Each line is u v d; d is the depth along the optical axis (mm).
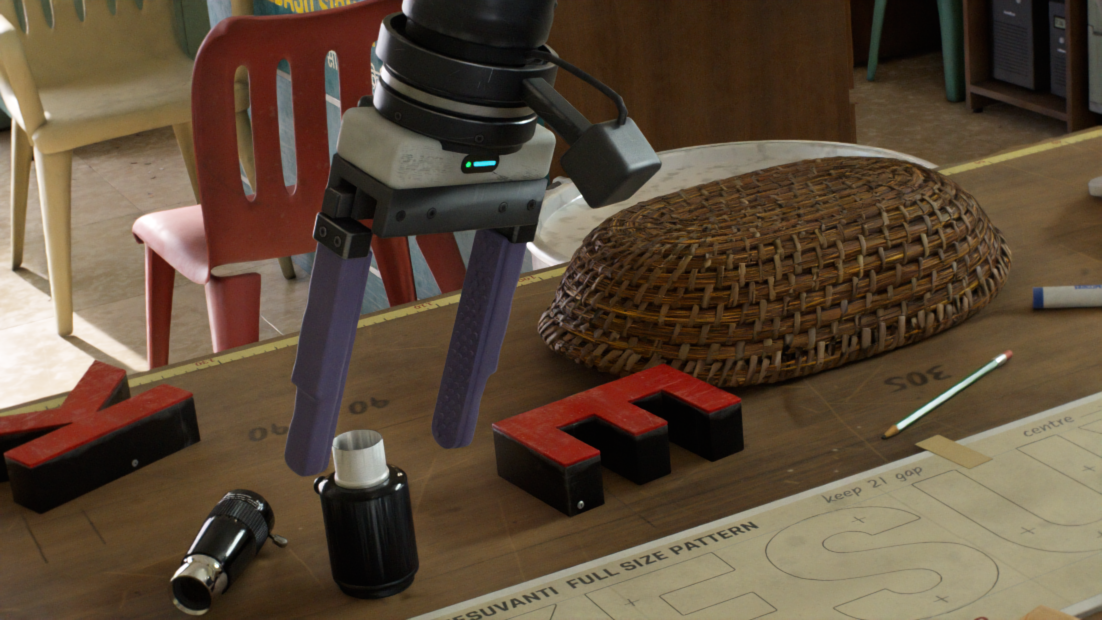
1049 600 1173
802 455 1406
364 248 771
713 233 1555
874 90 5278
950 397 1466
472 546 1326
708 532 1301
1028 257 1728
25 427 1482
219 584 1268
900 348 1568
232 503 1323
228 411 1580
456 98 754
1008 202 1870
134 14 4466
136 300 4282
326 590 1287
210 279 3079
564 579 1261
